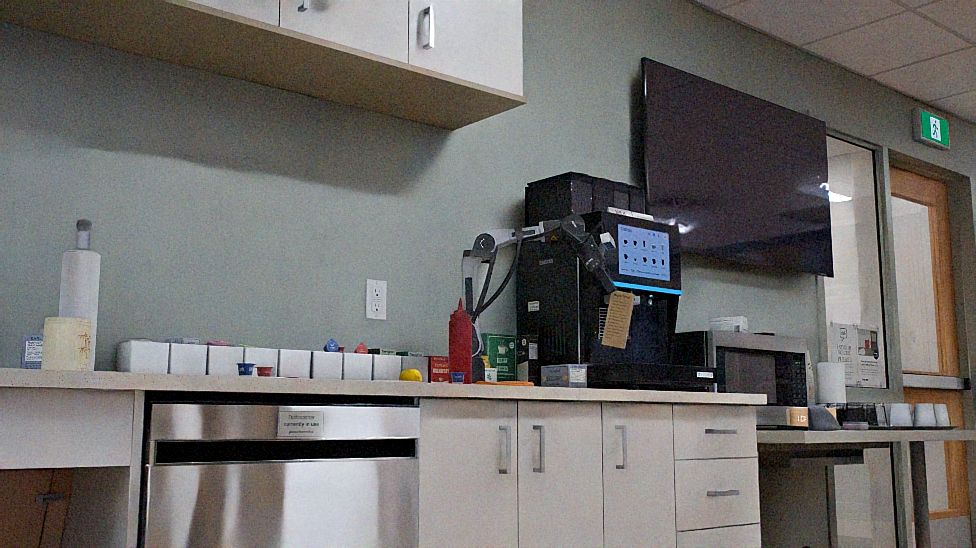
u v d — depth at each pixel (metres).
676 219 3.652
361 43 2.511
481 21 2.789
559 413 2.448
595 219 2.935
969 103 5.306
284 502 1.920
